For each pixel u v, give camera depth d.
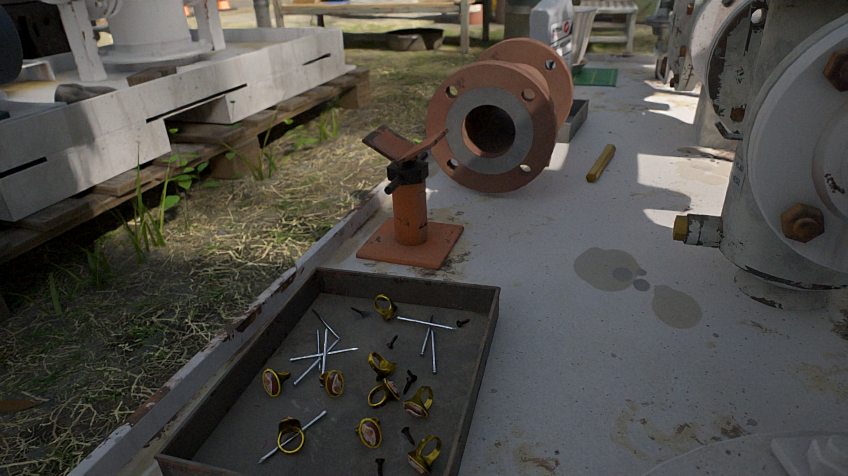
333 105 2.171
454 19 4.768
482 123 0.874
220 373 0.493
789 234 0.382
